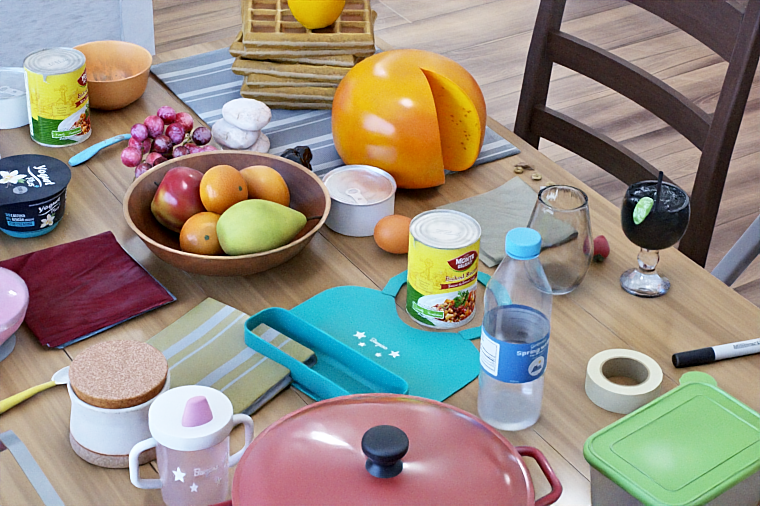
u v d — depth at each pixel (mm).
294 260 1764
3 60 3394
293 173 1820
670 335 1666
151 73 2136
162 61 2167
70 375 1448
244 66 2019
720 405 1440
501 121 3629
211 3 4123
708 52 3968
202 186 1719
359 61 2032
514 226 1828
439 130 1908
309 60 2017
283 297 1702
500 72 3839
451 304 1647
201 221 1703
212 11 4082
